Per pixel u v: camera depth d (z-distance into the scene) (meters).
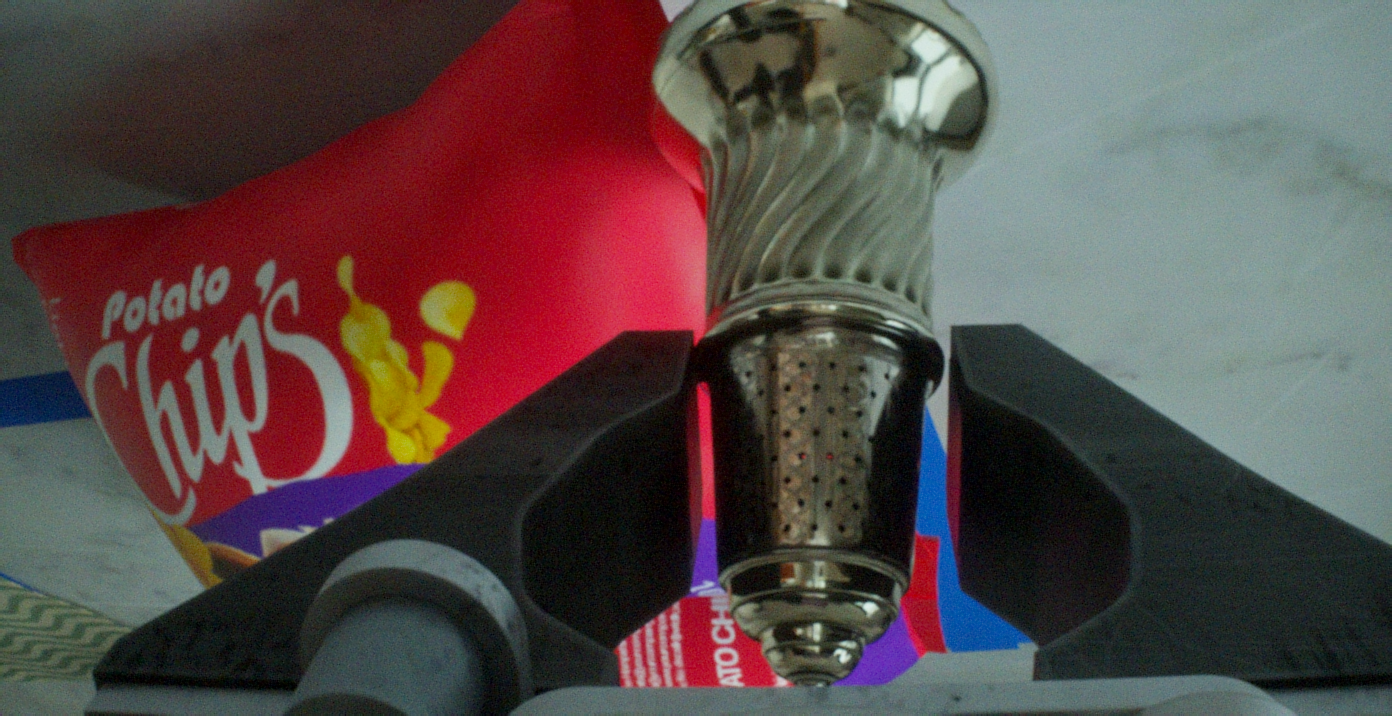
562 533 0.138
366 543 0.125
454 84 0.212
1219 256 0.292
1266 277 0.298
